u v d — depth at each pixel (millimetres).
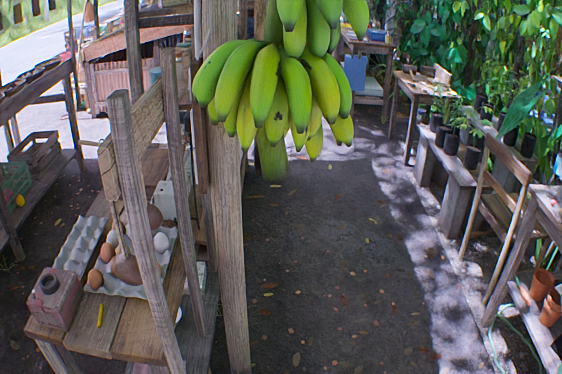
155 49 3582
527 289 1468
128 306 799
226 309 1156
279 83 515
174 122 729
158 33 3502
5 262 1921
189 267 908
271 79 470
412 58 4616
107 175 484
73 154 2742
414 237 2340
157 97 676
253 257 2169
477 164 2209
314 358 1607
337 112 516
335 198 2693
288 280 2025
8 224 1814
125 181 503
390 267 2113
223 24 753
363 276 2052
